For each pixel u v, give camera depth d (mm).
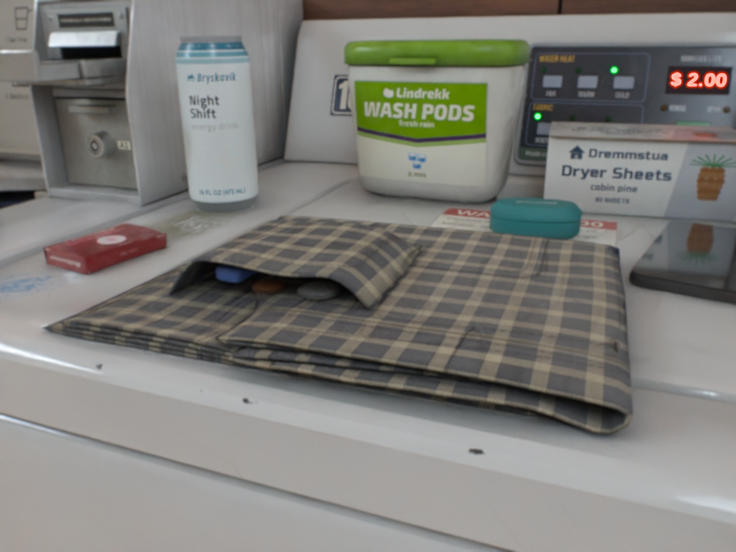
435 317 335
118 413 333
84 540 386
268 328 322
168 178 669
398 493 281
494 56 555
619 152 560
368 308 343
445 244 454
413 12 852
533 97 741
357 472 286
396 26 806
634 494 241
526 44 599
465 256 431
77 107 642
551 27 739
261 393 301
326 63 837
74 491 373
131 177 663
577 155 571
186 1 661
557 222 501
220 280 415
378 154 635
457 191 615
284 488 306
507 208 509
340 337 310
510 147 633
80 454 360
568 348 300
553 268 409
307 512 310
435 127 597
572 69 727
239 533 331
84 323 348
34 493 389
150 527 357
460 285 380
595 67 718
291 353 305
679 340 342
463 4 826
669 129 598
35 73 533
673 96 689
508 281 385
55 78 551
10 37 962
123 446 351
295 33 880
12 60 537
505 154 621
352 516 301
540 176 740
